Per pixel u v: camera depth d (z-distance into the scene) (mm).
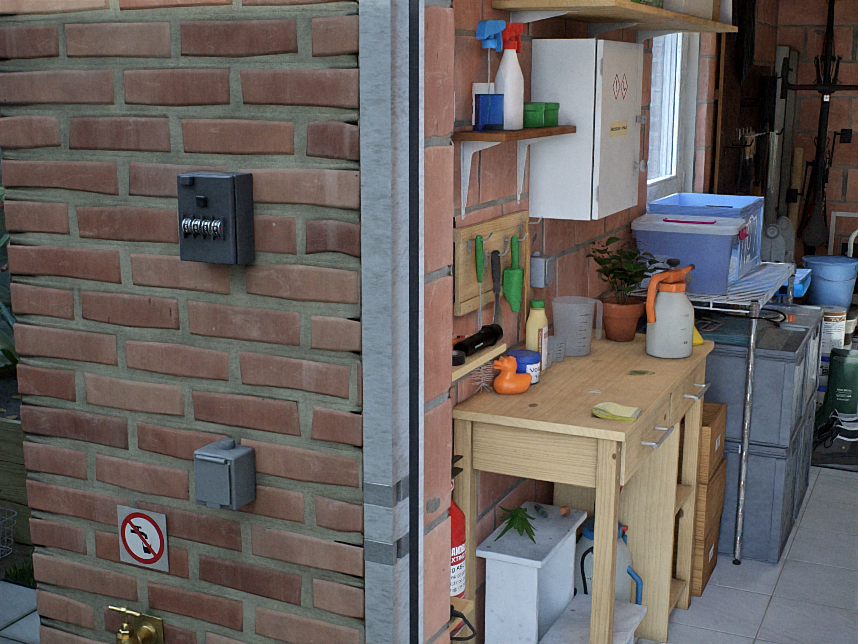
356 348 1509
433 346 1719
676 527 3550
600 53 2832
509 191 2861
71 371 1745
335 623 1623
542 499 3344
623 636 2822
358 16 1415
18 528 3953
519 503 3162
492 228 2721
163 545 1725
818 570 3762
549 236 3171
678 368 3011
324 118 1466
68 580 1834
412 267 1506
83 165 1649
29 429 1802
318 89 1457
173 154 1578
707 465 3473
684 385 3055
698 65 4920
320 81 1453
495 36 2507
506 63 2577
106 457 1746
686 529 3428
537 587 2743
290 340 1553
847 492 4475
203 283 1598
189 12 1523
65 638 1865
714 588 3632
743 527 3829
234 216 1497
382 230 1457
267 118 1503
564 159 2925
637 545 3252
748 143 5564
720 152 5096
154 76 1564
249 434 1618
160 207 1608
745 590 3620
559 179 2942
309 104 1468
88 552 1806
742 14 5148
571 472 2563
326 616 1627
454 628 2510
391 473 1524
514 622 2785
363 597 1588
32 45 1645
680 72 4835
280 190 1512
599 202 2922
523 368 2832
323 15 1438
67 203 1681
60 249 1700
